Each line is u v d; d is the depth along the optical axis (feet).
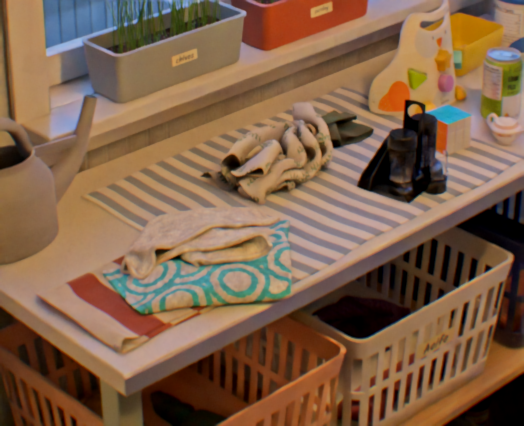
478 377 7.851
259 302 6.138
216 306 6.106
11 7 6.648
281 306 6.184
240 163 7.053
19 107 6.847
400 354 8.063
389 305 8.099
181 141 7.609
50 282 6.293
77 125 6.775
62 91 7.241
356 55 8.553
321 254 6.503
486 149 7.478
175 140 7.621
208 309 6.084
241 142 7.053
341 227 6.735
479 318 7.594
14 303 6.174
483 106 7.747
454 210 6.901
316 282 6.307
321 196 7.023
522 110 7.934
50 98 7.162
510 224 9.298
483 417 9.543
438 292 8.402
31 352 7.136
